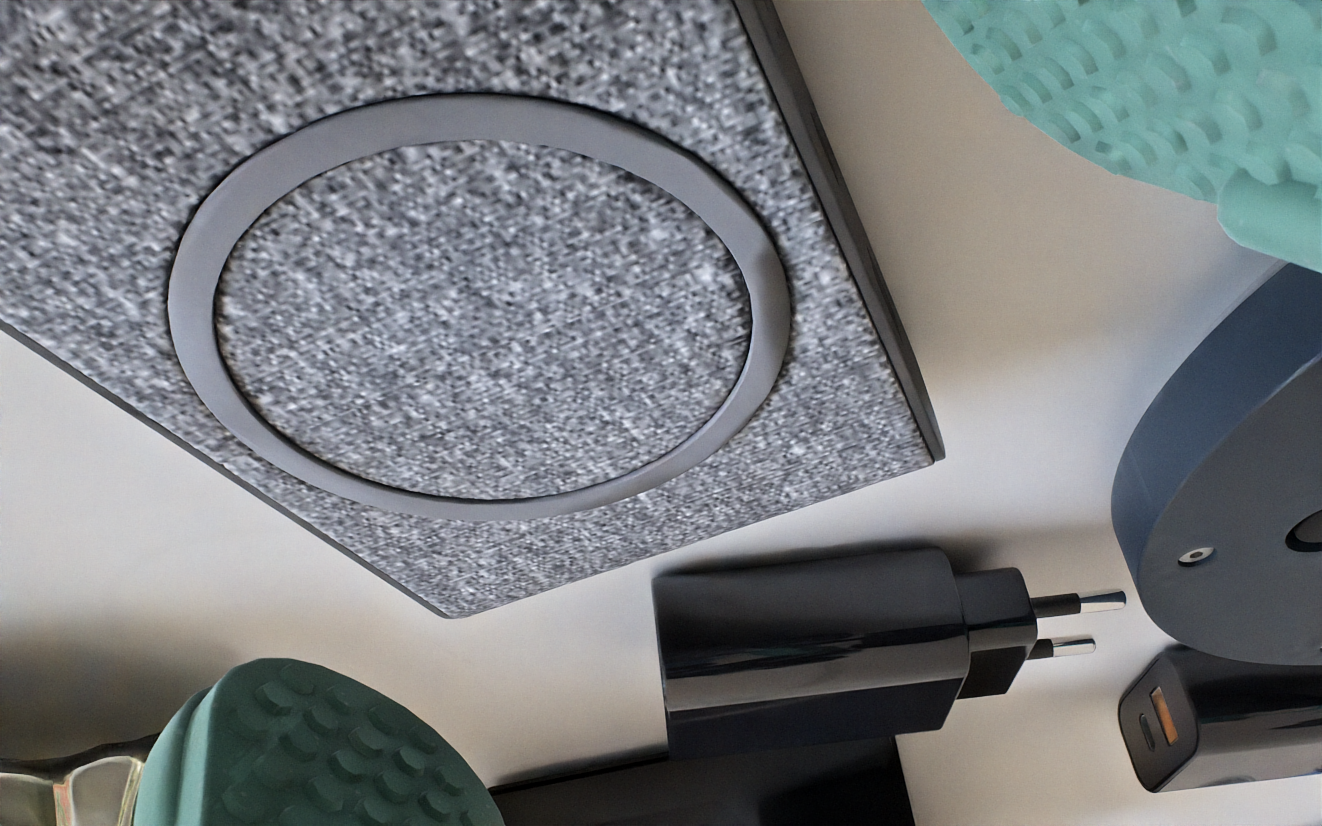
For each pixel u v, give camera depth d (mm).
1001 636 191
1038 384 163
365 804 79
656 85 90
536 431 127
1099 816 381
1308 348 130
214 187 94
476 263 104
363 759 85
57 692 214
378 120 89
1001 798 348
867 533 196
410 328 111
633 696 246
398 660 218
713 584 192
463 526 143
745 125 94
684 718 191
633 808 265
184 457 156
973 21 76
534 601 203
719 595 190
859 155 123
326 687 89
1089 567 217
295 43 83
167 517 168
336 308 107
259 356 112
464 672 226
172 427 120
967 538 201
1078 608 197
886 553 196
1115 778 343
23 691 212
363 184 95
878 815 248
